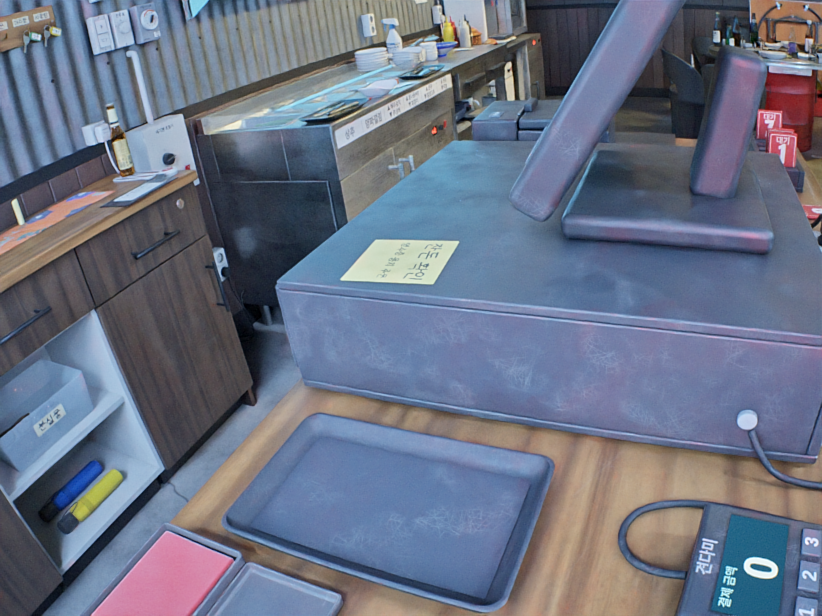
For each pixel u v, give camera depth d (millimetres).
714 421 378
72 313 1336
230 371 1902
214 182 2212
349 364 494
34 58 1486
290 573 360
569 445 430
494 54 3319
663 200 471
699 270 407
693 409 381
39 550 1256
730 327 342
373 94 2227
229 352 1890
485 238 500
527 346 413
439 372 458
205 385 1799
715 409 374
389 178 2294
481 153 726
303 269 493
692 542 335
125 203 1440
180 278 1665
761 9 4406
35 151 1553
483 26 3898
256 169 2095
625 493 380
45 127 1559
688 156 567
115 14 1676
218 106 2230
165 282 1613
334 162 1948
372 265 481
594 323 383
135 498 1580
